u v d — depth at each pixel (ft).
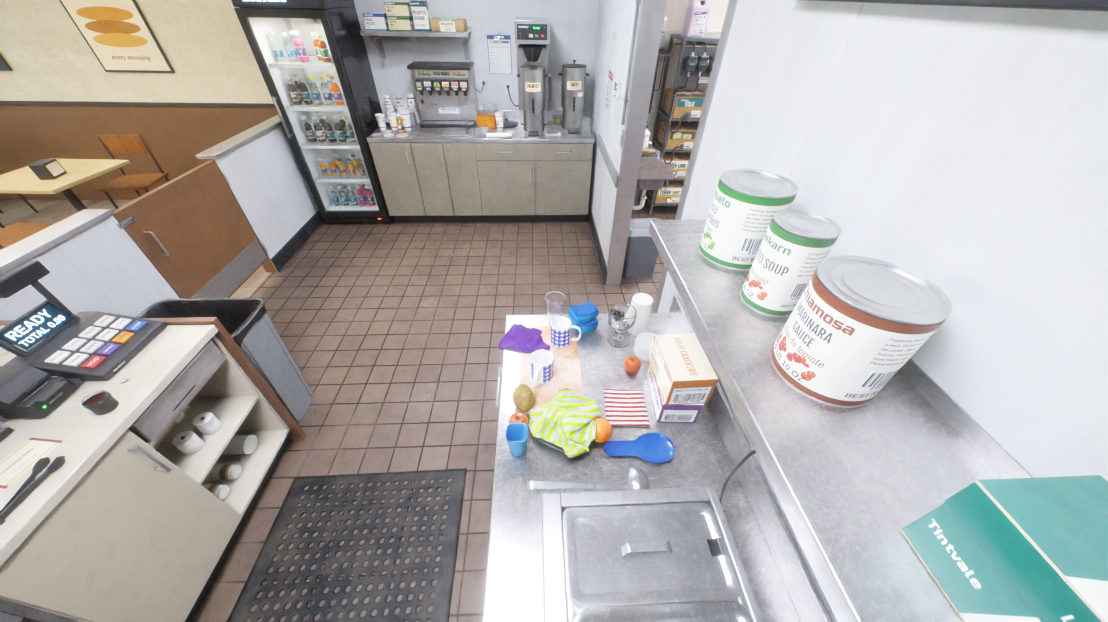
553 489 3.546
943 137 1.881
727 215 2.680
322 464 6.762
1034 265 1.546
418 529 5.945
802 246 2.122
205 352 5.127
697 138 4.672
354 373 8.364
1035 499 1.161
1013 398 1.621
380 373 8.377
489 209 13.346
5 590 3.152
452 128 12.427
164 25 11.426
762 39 3.350
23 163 13.747
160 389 4.430
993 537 1.165
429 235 13.081
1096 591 0.983
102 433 3.902
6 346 4.161
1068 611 1.003
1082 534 1.087
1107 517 1.125
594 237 12.924
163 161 13.916
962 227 1.804
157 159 13.862
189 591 4.792
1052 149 1.487
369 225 13.549
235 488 5.993
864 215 2.340
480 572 5.554
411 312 9.965
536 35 10.607
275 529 5.909
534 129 12.392
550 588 2.316
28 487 3.407
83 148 13.510
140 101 12.682
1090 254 1.390
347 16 10.755
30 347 4.316
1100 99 1.359
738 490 3.570
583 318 4.961
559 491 3.533
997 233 1.668
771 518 3.162
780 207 2.537
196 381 4.985
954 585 1.290
